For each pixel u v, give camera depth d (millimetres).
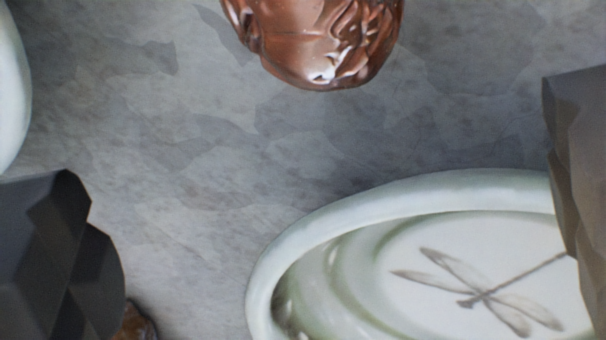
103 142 177
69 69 162
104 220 200
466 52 141
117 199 192
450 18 136
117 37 153
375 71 125
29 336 71
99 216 199
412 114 154
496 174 133
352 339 193
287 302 176
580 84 71
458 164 162
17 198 77
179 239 200
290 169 173
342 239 167
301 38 113
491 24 135
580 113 68
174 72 157
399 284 180
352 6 110
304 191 177
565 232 79
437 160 162
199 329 233
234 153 172
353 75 123
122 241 206
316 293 181
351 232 165
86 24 152
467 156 160
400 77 148
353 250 171
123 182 187
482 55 141
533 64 140
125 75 161
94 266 84
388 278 179
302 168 172
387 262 174
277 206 183
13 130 140
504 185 130
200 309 224
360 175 170
